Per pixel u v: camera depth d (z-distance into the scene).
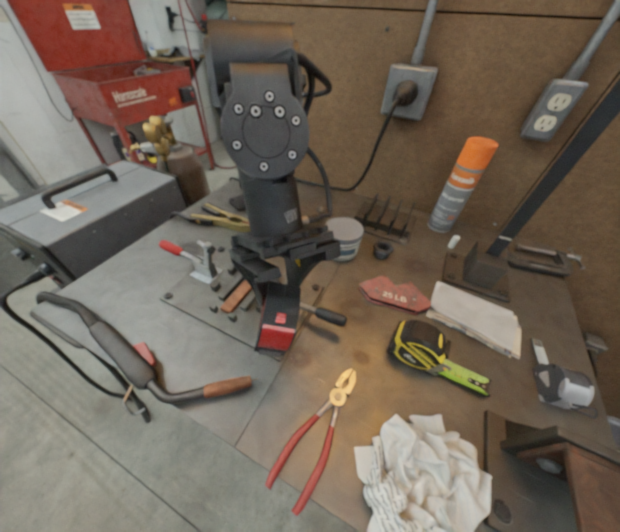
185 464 0.991
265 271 0.222
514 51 0.517
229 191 0.830
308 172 0.923
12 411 1.098
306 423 0.364
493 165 0.659
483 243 0.566
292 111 0.160
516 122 0.586
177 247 0.550
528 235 0.731
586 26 0.460
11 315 0.776
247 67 0.150
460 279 0.574
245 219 0.684
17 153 1.783
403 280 0.580
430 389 0.413
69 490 0.928
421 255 0.642
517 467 0.336
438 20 0.537
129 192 0.811
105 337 0.427
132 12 2.036
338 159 0.839
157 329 0.473
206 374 0.418
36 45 1.661
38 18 1.627
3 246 1.399
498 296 0.543
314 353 0.450
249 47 0.197
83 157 2.132
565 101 0.498
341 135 0.784
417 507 0.292
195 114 2.943
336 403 0.384
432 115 0.648
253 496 0.933
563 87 0.488
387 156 0.763
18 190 1.814
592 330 0.831
